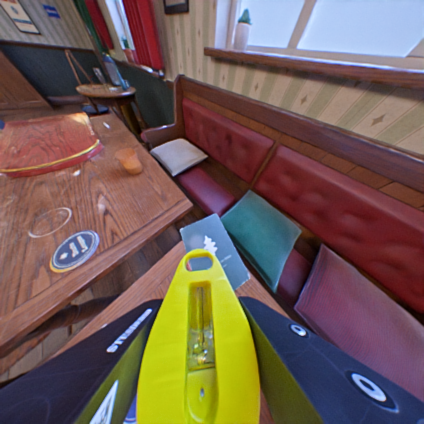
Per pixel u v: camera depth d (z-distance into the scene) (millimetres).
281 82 455
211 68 648
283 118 452
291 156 482
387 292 488
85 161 448
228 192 803
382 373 297
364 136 341
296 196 551
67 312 341
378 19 323
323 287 416
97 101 1126
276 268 436
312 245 655
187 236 303
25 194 335
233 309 60
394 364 302
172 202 369
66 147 459
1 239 260
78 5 1433
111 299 507
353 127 377
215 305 61
